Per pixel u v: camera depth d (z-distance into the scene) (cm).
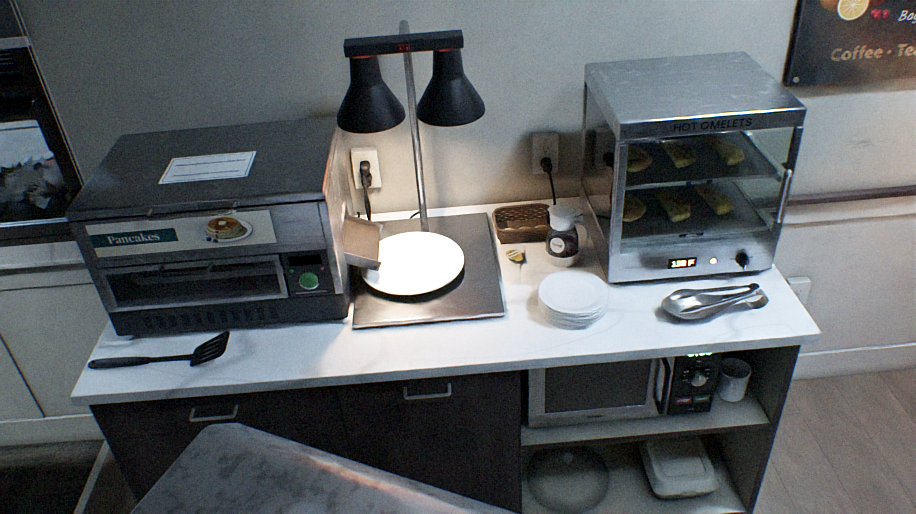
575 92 196.0
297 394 167.4
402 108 165.4
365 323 169.8
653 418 189.8
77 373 243.2
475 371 160.6
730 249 172.5
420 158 192.1
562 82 194.2
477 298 174.5
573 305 167.1
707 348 160.5
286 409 170.0
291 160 164.9
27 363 239.6
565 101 197.4
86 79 186.8
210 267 159.2
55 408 251.9
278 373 160.8
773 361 181.3
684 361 177.2
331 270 164.4
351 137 200.1
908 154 212.2
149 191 157.3
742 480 207.7
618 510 209.5
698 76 169.9
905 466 227.9
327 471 124.4
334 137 174.4
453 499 121.8
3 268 212.3
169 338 173.0
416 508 117.1
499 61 190.1
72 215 152.8
